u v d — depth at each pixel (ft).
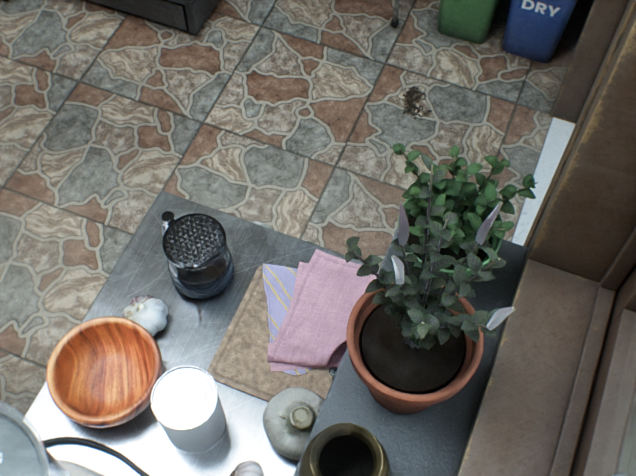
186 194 7.167
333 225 7.010
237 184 7.220
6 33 8.115
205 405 3.261
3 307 6.617
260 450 3.526
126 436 3.556
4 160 7.345
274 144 7.439
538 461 2.782
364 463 2.908
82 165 7.318
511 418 2.857
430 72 7.871
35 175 7.263
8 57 7.958
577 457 2.764
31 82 7.799
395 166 7.320
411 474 2.909
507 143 7.449
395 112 7.626
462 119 7.586
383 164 7.330
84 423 3.402
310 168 7.306
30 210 7.080
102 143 7.441
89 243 6.916
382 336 2.814
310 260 3.971
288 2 8.336
